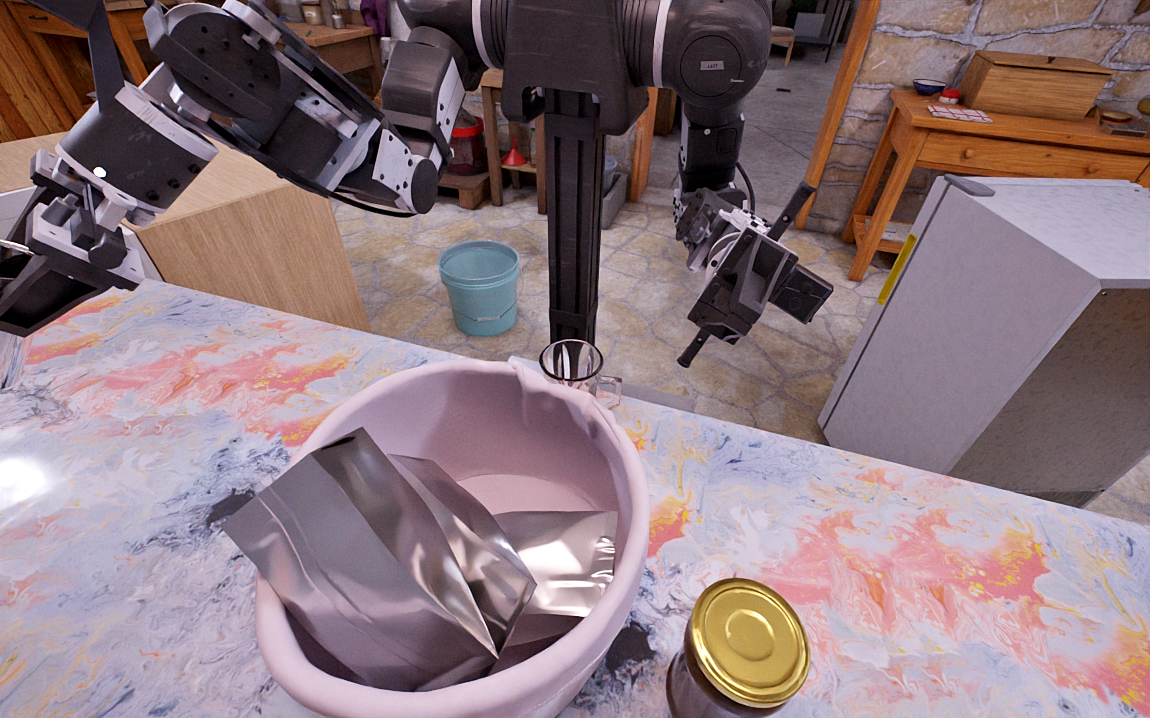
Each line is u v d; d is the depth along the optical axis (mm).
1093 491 1241
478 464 509
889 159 2529
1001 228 981
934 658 400
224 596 415
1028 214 994
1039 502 519
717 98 510
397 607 265
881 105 2401
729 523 486
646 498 329
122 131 281
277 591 277
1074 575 459
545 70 524
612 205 2757
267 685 368
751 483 523
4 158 1357
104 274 270
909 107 2041
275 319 706
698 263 507
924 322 1189
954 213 1097
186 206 1176
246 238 1260
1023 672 395
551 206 654
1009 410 1009
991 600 438
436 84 517
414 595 264
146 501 480
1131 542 487
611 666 387
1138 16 1973
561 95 564
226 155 1439
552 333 792
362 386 611
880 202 2210
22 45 3218
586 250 679
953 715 371
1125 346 909
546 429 466
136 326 682
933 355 1161
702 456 548
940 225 1137
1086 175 1918
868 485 527
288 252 1361
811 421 1708
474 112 3027
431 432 461
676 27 474
